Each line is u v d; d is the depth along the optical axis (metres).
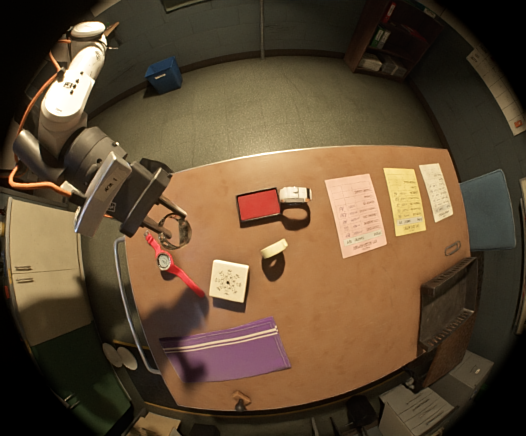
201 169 0.438
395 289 0.405
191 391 0.353
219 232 0.418
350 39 1.112
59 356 0.400
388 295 0.402
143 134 1.249
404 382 0.967
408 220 0.428
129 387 0.921
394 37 0.917
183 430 0.859
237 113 1.272
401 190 0.439
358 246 0.417
